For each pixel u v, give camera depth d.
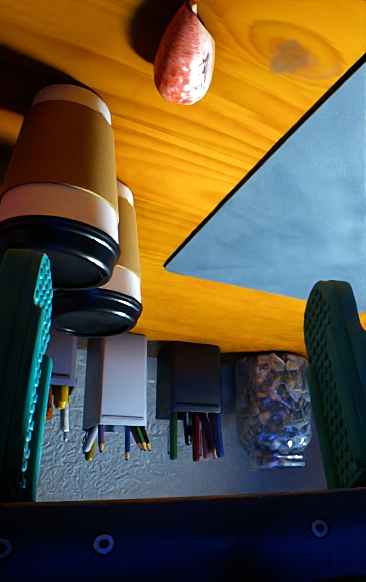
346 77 0.286
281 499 0.110
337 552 0.107
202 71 0.248
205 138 0.328
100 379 0.642
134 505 0.098
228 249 0.475
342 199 0.408
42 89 0.266
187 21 0.226
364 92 0.296
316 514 0.111
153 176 0.362
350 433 0.142
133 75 0.270
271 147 0.343
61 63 0.255
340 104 0.304
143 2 0.227
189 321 0.664
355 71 0.280
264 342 0.779
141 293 0.563
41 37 0.237
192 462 0.844
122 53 0.255
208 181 0.374
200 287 0.561
